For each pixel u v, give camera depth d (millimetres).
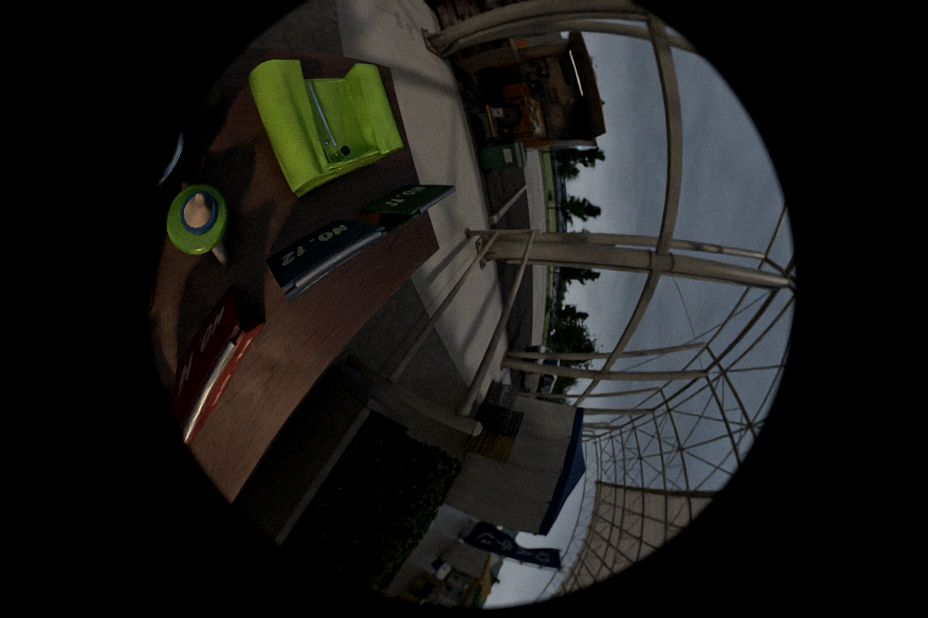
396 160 349
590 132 2295
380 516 221
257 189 113
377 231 203
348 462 411
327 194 227
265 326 147
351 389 650
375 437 533
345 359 870
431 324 1029
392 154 334
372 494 299
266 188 126
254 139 77
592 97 1464
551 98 2408
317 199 212
